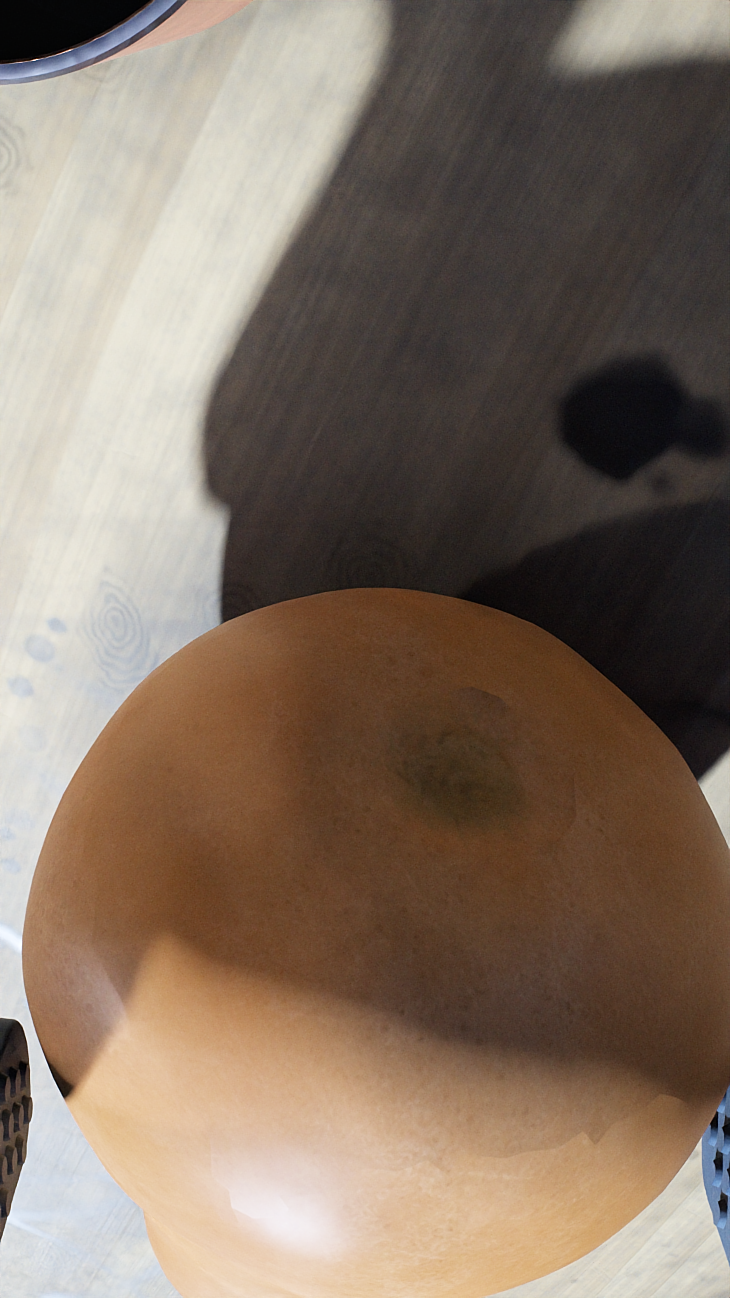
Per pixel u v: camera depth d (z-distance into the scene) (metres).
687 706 0.154
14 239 0.136
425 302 0.136
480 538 0.147
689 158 0.127
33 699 0.161
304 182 0.131
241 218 0.134
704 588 0.147
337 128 0.129
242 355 0.140
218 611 0.154
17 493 0.149
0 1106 0.117
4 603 0.156
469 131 0.128
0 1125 0.113
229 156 0.131
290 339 0.139
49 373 0.143
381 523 0.147
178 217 0.134
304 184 0.132
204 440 0.145
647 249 0.131
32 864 0.173
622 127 0.126
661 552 0.146
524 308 0.135
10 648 0.159
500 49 0.124
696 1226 0.195
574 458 0.142
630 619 0.150
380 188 0.131
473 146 0.128
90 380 0.143
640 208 0.130
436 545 0.148
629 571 0.147
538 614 0.150
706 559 0.145
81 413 0.145
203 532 0.150
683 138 0.126
